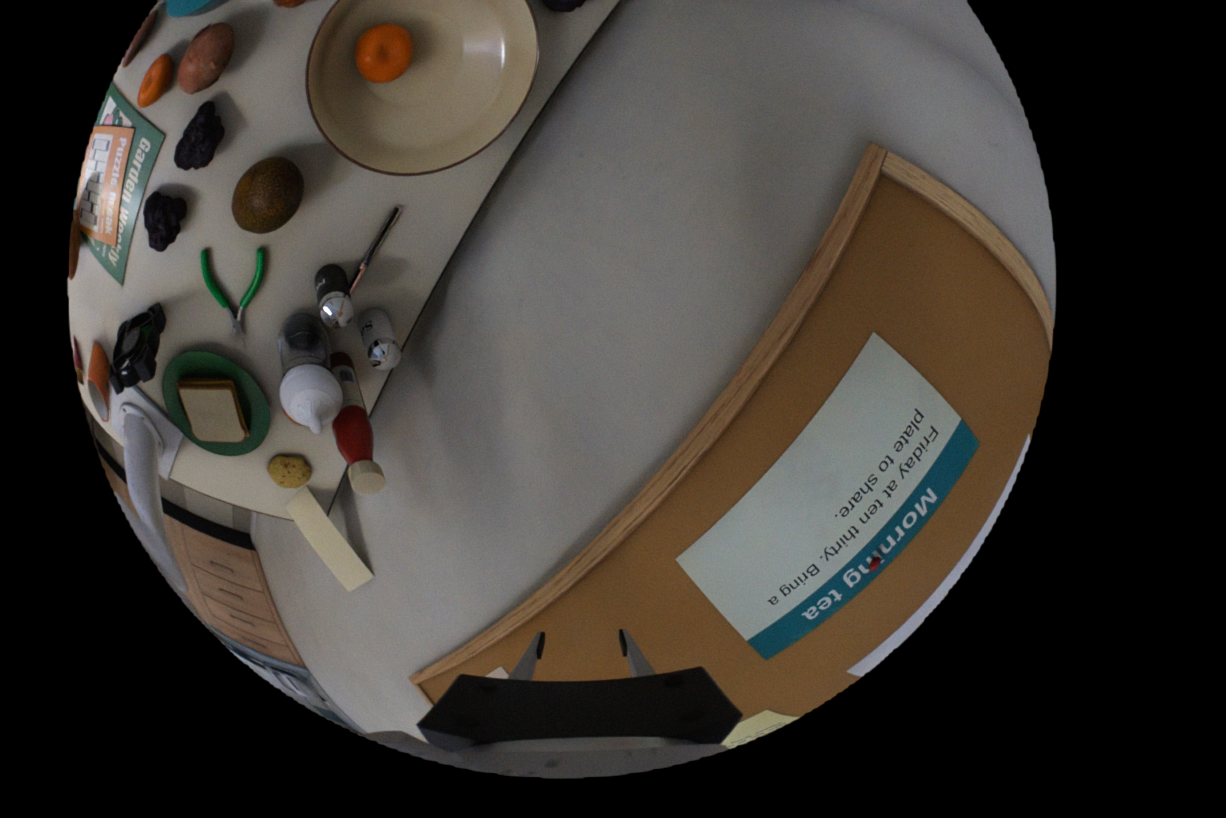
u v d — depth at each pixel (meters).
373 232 0.502
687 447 0.300
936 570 0.115
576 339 0.428
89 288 0.247
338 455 0.624
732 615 0.226
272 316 0.476
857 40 0.286
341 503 0.704
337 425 0.456
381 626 0.523
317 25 0.349
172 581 0.136
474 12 0.414
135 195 0.288
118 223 0.277
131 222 0.296
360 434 0.447
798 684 0.142
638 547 0.303
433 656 0.422
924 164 0.232
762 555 0.235
